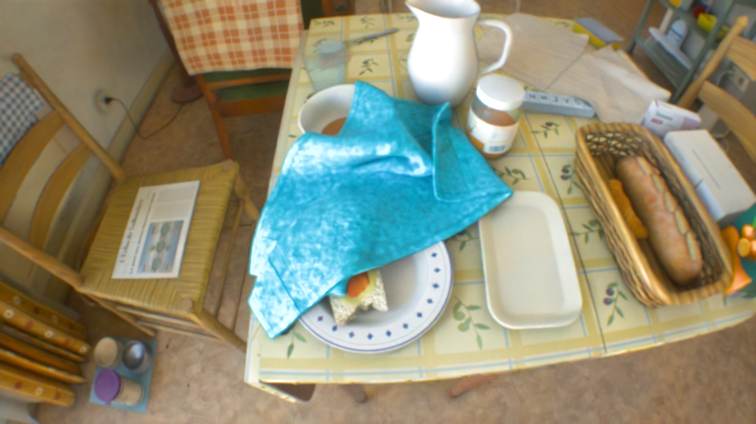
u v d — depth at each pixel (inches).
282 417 39.18
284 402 40.23
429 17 18.45
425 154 18.54
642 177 16.94
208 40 36.09
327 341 14.82
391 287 16.53
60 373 36.39
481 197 18.29
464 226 17.50
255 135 66.82
